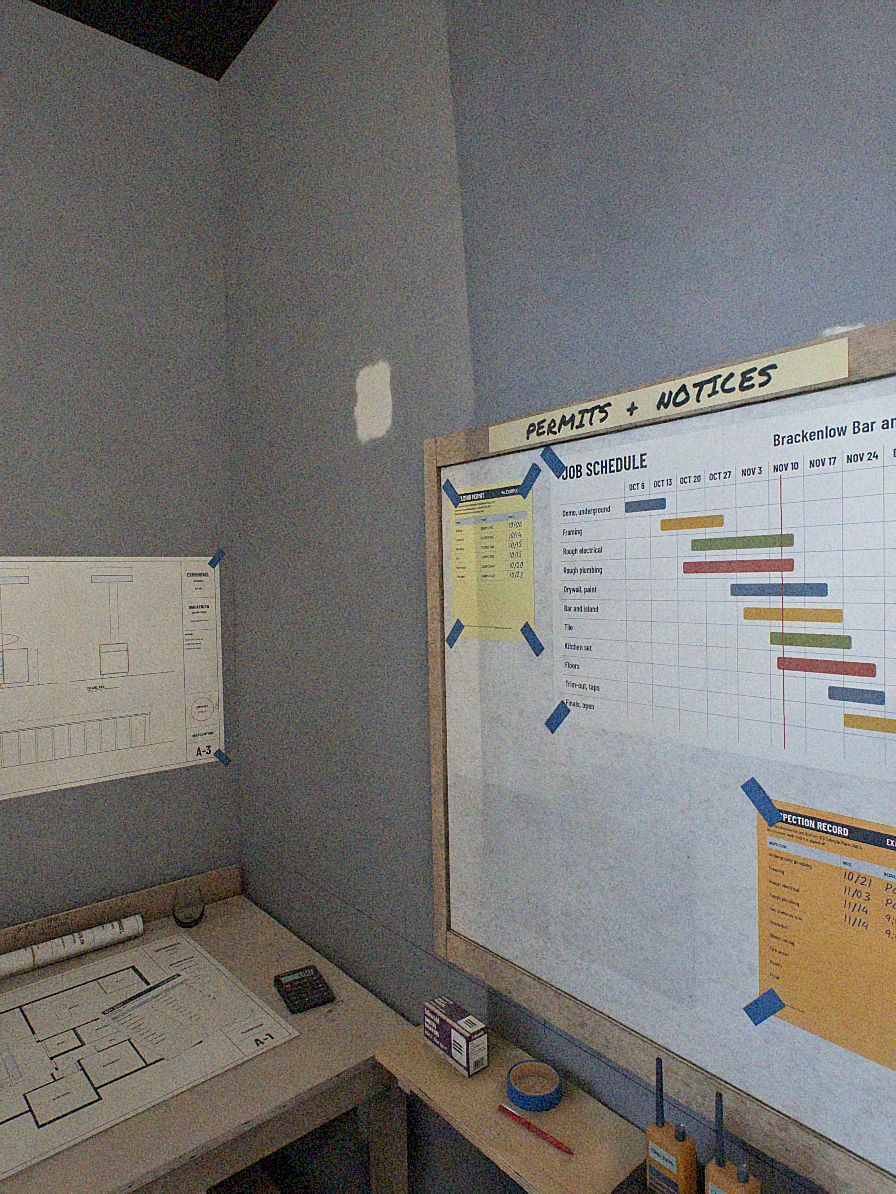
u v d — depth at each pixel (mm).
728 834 979
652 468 1050
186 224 2130
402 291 1521
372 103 1581
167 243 2096
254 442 2082
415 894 1557
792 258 904
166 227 2094
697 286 1004
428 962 1530
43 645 1901
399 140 1512
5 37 1839
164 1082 1377
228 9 2118
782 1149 925
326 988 1663
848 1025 867
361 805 1710
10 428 1851
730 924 981
